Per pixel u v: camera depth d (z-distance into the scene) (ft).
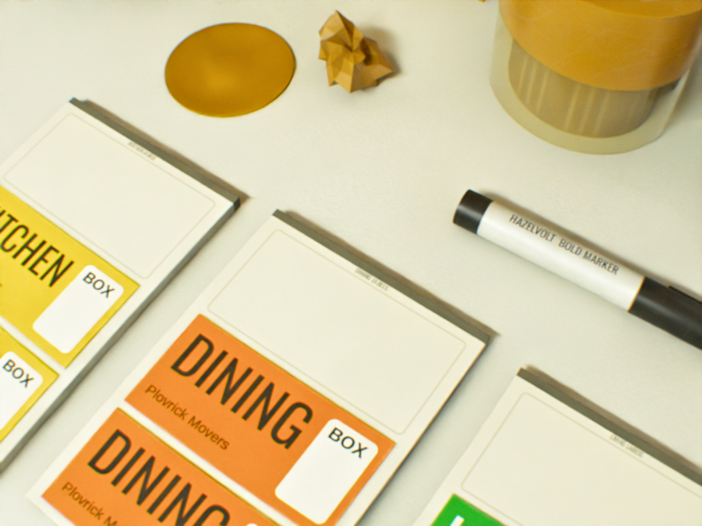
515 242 1.322
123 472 1.148
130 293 1.290
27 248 1.329
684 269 1.347
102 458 1.157
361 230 1.380
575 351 1.274
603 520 1.118
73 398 1.229
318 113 1.501
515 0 1.330
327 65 1.481
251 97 1.515
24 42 1.600
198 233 1.348
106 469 1.149
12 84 1.543
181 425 1.185
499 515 1.125
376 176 1.433
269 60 1.561
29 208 1.368
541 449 1.172
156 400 1.204
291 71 1.544
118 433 1.177
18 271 1.308
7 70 1.562
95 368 1.254
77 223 1.356
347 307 1.284
